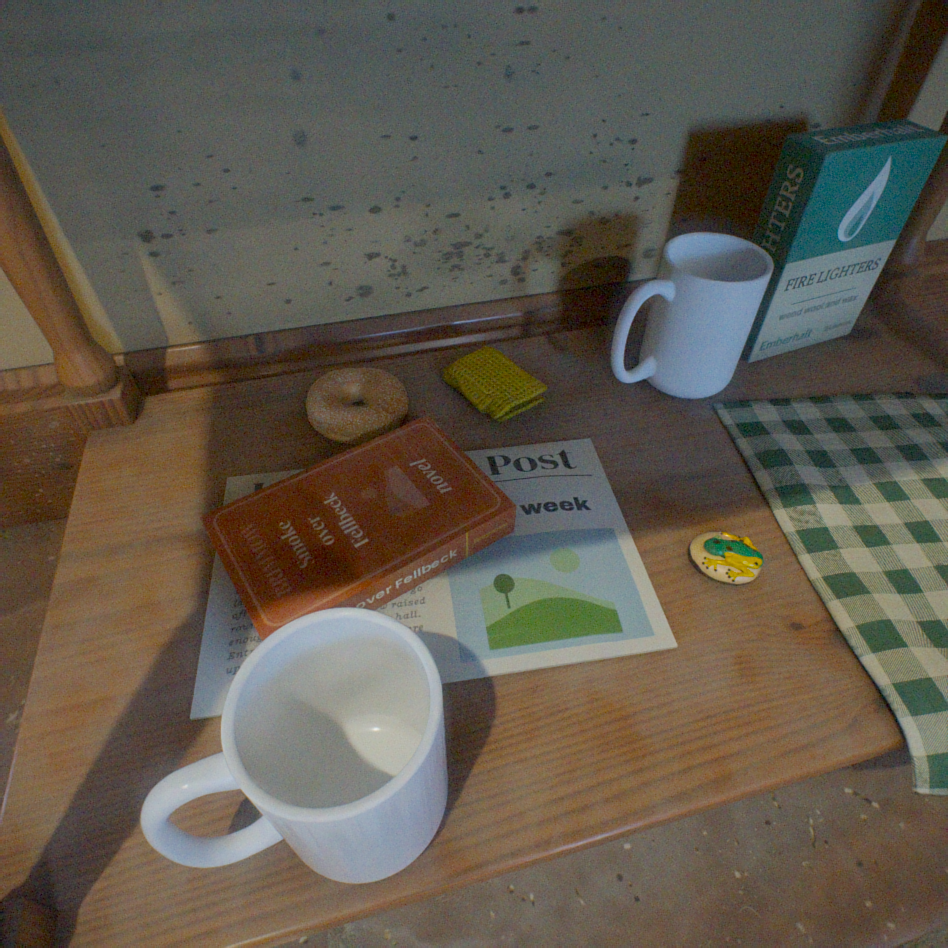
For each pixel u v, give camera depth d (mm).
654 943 421
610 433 522
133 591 413
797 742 346
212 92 459
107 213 497
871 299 667
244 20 434
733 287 464
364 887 298
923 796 484
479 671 372
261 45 446
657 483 483
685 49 523
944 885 443
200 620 398
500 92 510
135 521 455
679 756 341
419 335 637
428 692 264
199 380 605
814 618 401
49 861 305
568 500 460
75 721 353
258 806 220
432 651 378
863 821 473
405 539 398
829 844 462
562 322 672
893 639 377
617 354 512
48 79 428
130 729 350
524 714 357
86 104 444
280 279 573
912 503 462
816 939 422
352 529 404
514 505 418
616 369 525
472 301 643
